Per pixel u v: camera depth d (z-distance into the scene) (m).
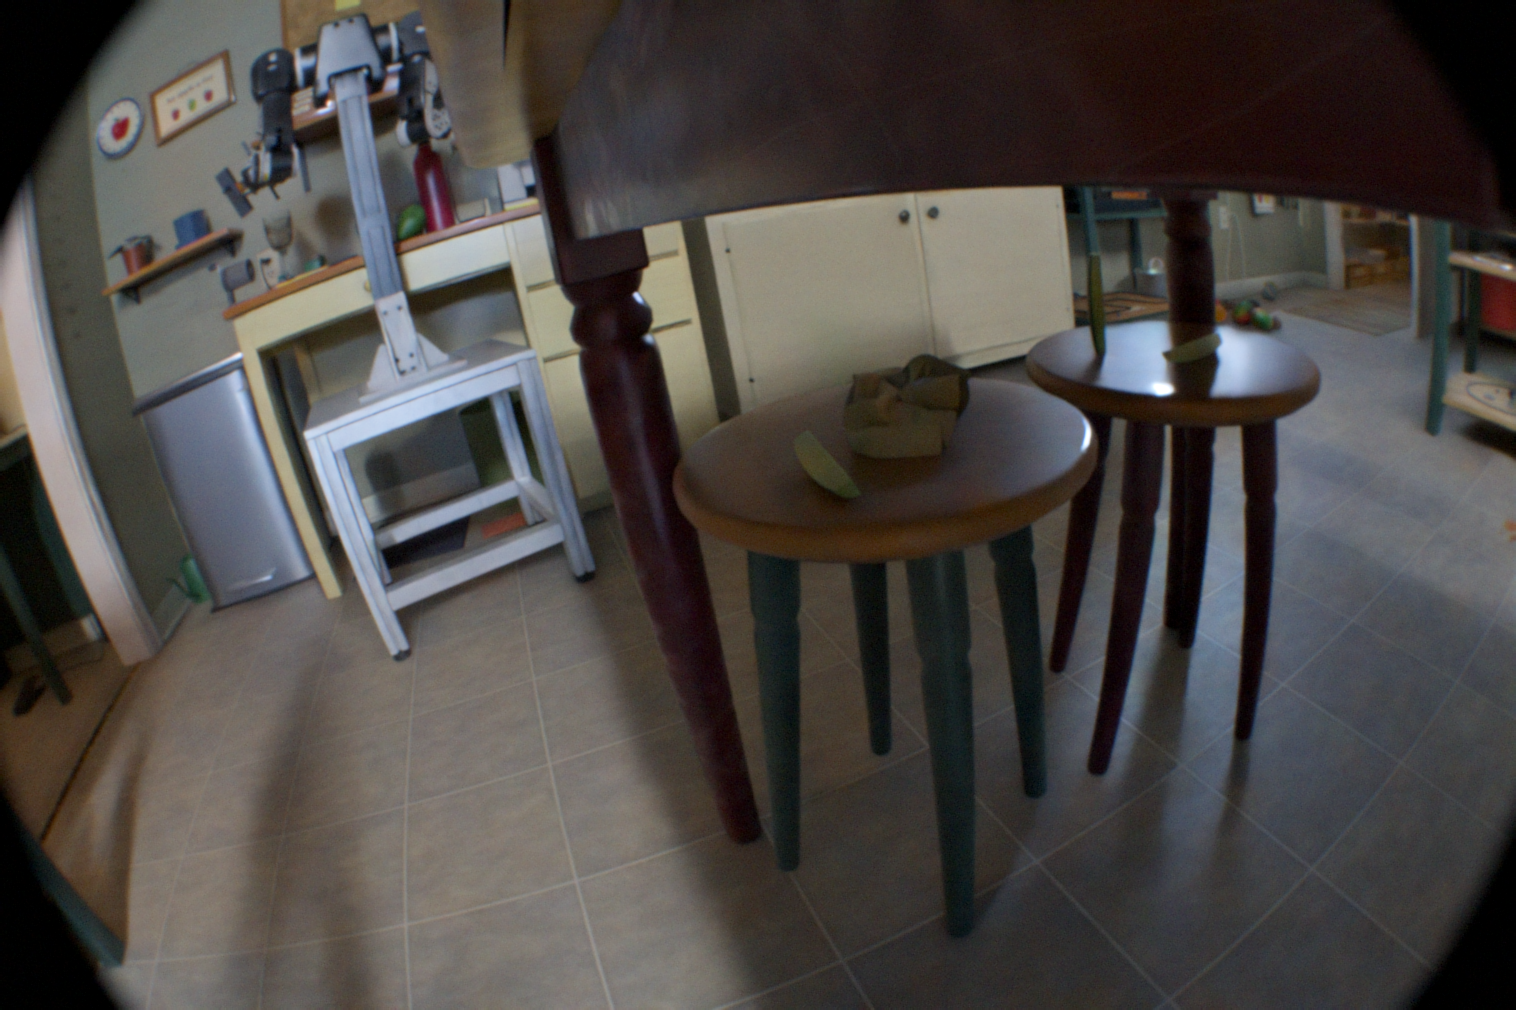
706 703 0.678
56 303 1.126
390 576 1.626
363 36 0.988
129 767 0.976
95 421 1.327
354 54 0.993
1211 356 0.637
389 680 1.197
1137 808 0.694
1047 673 0.945
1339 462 1.306
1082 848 0.668
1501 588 0.759
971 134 0.079
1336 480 1.237
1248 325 2.504
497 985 0.611
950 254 1.945
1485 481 1.058
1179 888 0.580
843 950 0.620
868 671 0.792
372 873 0.765
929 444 0.506
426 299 1.851
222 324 1.649
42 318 1.047
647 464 0.574
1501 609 0.720
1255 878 0.552
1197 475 0.775
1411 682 0.692
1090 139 0.062
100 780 0.932
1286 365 0.578
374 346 1.836
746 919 0.675
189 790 0.919
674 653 0.652
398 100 1.090
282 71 0.929
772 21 0.113
